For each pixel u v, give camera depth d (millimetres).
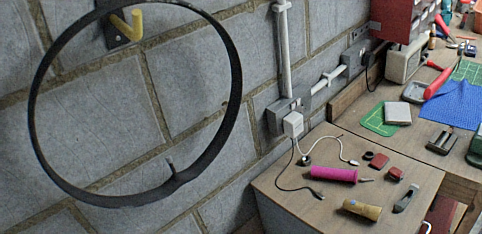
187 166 587
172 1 427
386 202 680
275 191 729
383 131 973
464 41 1497
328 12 915
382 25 1123
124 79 455
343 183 750
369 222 628
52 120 358
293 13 784
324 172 757
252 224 811
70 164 382
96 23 405
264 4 695
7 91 302
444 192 813
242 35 658
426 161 832
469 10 1976
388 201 682
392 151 851
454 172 776
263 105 756
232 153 694
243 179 743
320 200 700
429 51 1481
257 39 697
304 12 820
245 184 753
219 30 520
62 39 311
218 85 626
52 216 350
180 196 579
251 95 714
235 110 578
